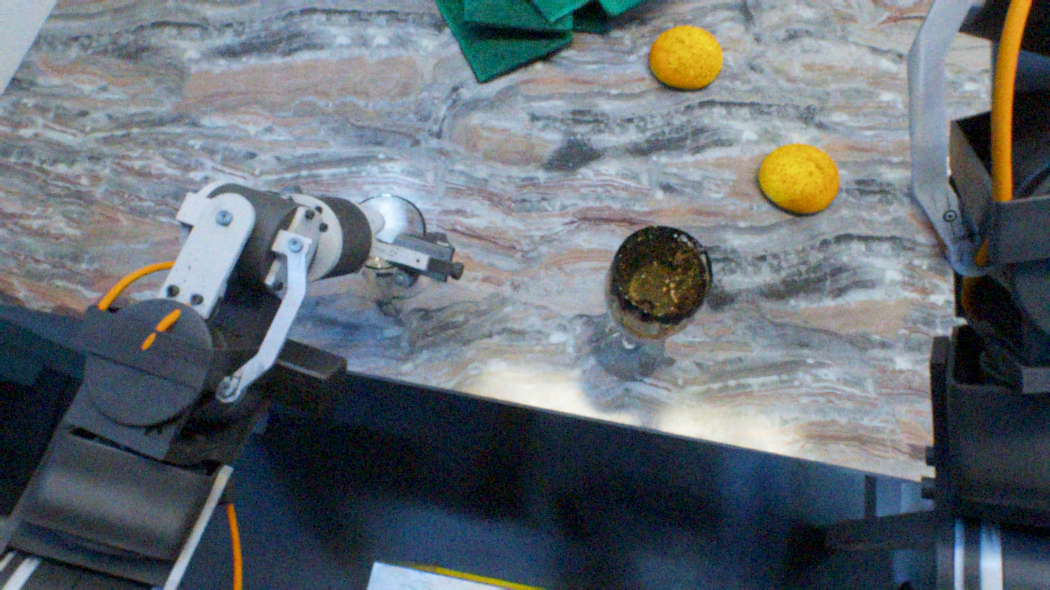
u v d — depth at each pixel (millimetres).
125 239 634
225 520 1291
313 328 607
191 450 342
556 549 1288
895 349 615
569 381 596
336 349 601
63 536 325
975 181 204
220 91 697
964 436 224
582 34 737
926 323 625
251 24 729
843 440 583
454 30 726
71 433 333
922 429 589
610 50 730
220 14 733
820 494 1338
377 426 1363
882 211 667
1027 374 199
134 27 724
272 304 398
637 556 1287
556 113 699
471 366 598
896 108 712
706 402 592
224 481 358
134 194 651
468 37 722
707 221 657
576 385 595
